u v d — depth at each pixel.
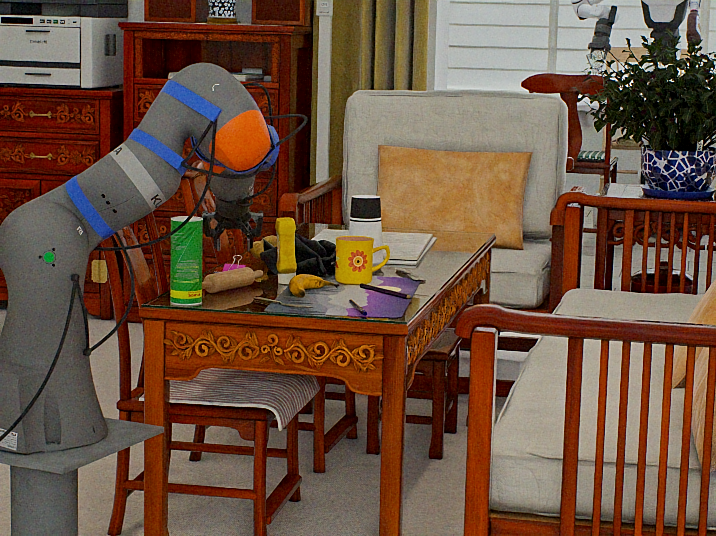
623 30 9.942
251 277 3.559
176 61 6.114
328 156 5.825
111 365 5.227
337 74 5.966
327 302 3.397
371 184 5.302
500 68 10.148
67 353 2.964
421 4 5.735
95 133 5.854
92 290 5.950
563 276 4.499
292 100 5.763
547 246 5.174
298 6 5.772
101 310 5.954
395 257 3.946
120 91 5.881
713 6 9.796
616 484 2.712
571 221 4.470
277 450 3.835
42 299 2.906
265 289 3.577
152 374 3.354
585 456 2.791
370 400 4.244
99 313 5.962
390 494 3.282
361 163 5.312
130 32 5.766
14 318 2.932
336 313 3.278
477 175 5.105
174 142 2.995
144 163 2.965
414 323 3.281
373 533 3.627
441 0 6.041
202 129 3.003
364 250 3.605
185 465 4.122
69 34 5.815
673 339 2.636
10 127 5.920
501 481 2.812
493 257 4.899
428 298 3.512
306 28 5.793
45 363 2.948
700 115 4.515
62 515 3.033
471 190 5.096
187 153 5.797
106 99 5.826
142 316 3.331
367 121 5.305
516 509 2.823
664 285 4.805
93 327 5.823
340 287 3.581
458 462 4.210
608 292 4.359
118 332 3.509
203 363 3.332
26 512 3.019
